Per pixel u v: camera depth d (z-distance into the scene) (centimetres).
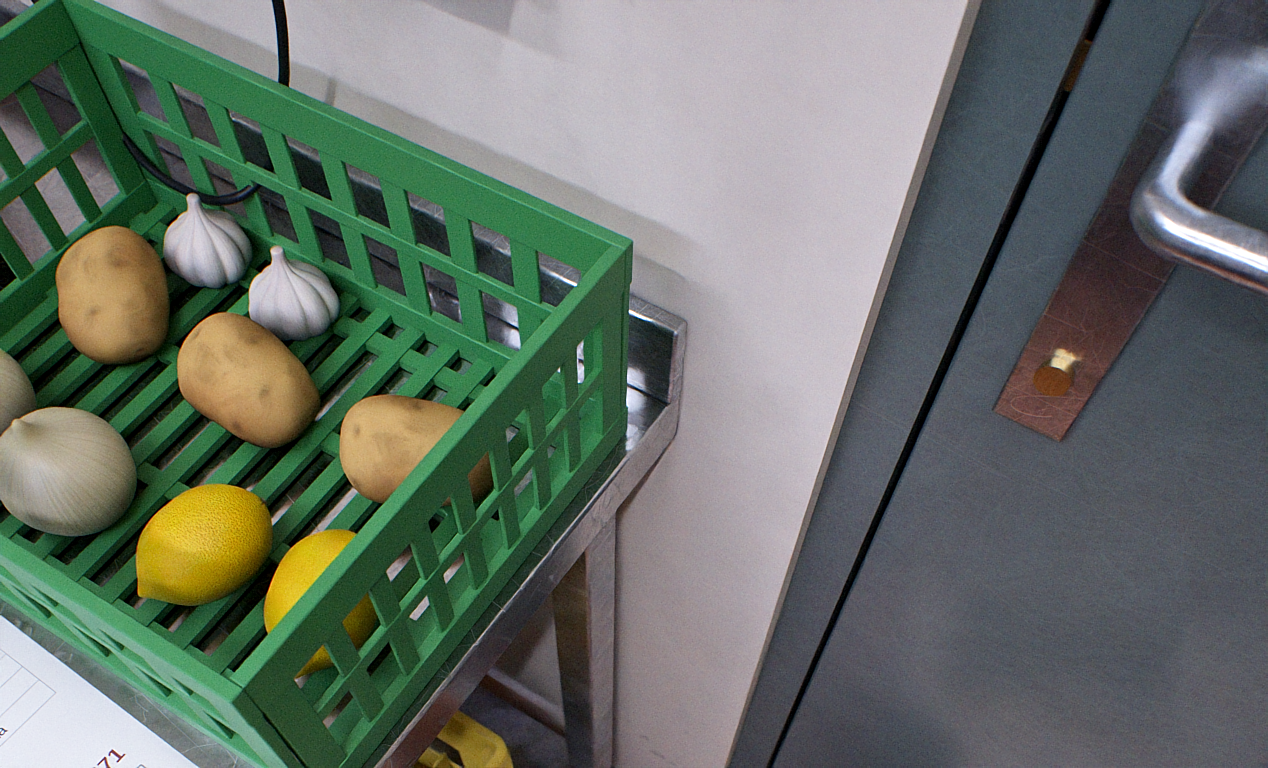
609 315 49.8
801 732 96.2
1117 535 54.2
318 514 58.2
